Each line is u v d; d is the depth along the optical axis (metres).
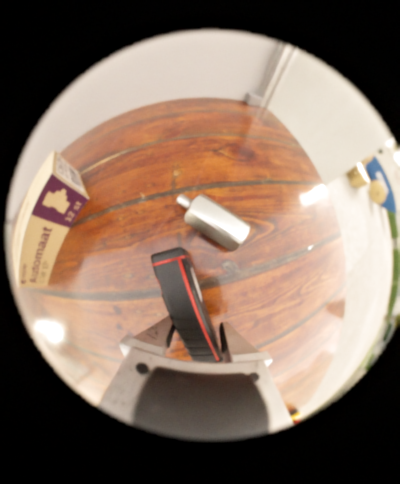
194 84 0.156
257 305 0.126
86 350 0.073
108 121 0.162
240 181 0.152
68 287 0.095
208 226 0.108
